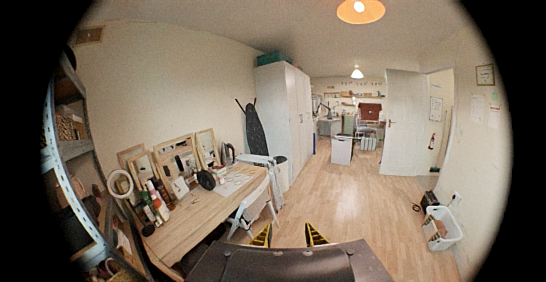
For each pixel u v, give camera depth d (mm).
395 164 1945
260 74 1848
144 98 687
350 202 1666
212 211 779
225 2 647
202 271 59
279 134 2053
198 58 1057
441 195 855
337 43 1629
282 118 1941
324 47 1852
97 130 369
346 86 4357
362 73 3501
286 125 1950
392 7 480
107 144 453
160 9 418
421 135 1520
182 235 558
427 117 1387
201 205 834
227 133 1595
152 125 792
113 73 391
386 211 1311
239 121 1767
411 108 1507
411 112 1528
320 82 4769
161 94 818
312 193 2018
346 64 2760
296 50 2042
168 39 705
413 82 1334
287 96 1794
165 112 884
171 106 927
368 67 2725
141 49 528
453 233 404
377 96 3748
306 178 2462
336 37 1426
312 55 2304
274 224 1508
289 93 1869
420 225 873
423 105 1353
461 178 535
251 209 969
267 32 1336
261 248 91
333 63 2789
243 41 1505
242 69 1677
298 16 990
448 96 1015
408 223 992
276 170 1503
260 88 1932
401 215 1149
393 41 1095
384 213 1293
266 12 900
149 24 480
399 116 1676
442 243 421
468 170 438
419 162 1676
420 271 423
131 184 468
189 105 1093
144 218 615
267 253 66
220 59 1312
